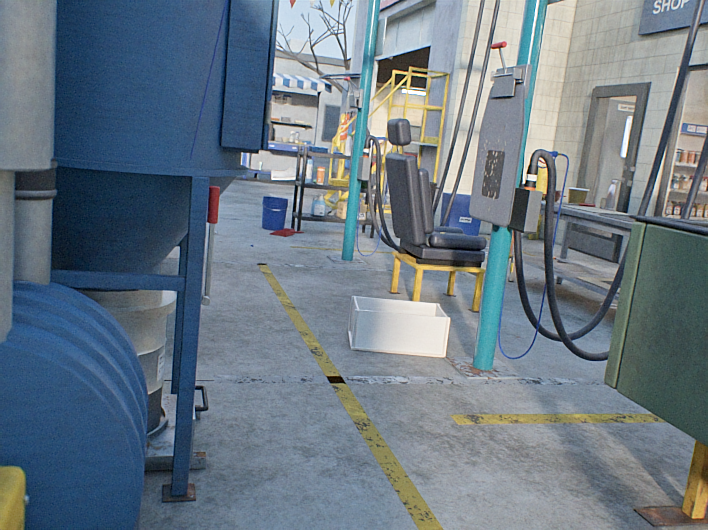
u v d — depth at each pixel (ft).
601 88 28.522
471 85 30.467
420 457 8.419
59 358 3.936
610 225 16.284
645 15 26.139
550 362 12.942
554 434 9.579
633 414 10.693
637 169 26.359
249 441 8.351
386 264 21.384
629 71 27.160
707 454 7.521
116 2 5.830
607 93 28.115
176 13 6.087
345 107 50.582
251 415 9.106
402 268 20.996
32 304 4.525
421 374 11.462
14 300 4.492
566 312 17.363
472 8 29.774
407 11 38.607
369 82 20.162
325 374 10.954
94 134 5.991
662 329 6.964
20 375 3.799
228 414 9.061
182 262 8.892
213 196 6.633
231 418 8.948
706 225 7.487
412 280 19.308
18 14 3.350
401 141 15.479
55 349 3.930
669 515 7.660
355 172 20.604
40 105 3.571
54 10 4.782
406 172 15.305
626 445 9.483
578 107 30.353
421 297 17.270
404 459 8.319
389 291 17.471
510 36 30.486
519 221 11.039
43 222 4.964
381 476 7.837
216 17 6.418
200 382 10.066
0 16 3.283
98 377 4.027
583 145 29.502
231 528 6.525
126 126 6.059
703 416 6.400
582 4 30.537
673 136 25.007
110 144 6.044
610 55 28.384
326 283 17.700
